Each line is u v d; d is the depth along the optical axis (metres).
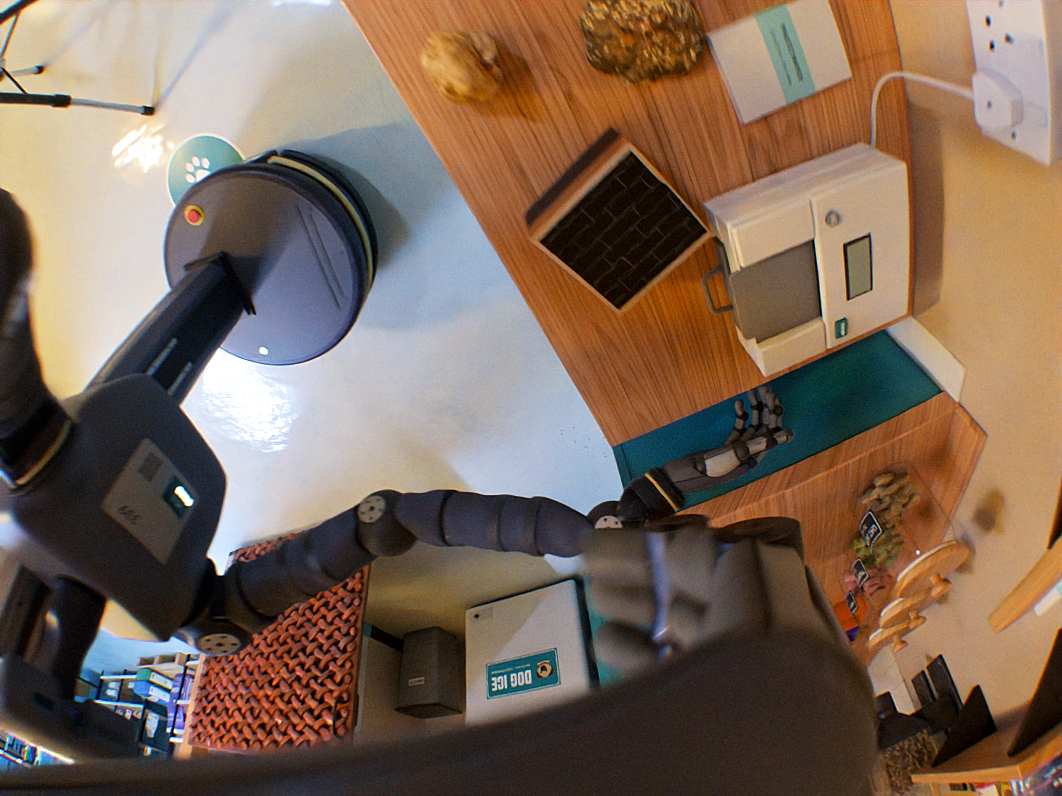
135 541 0.427
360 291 1.048
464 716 2.676
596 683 2.109
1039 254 0.309
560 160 0.448
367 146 1.057
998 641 0.542
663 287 0.557
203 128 0.937
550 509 0.549
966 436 0.547
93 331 1.242
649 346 0.613
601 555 0.088
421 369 1.528
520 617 2.428
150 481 0.467
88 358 1.305
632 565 0.084
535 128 0.424
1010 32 0.182
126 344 0.673
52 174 0.869
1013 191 0.311
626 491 0.532
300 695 1.369
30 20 0.530
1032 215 0.298
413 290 1.341
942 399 0.582
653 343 0.610
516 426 1.736
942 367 0.579
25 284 0.146
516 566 2.396
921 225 0.505
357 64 0.920
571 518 0.533
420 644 2.771
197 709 1.417
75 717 0.245
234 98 0.908
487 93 0.357
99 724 0.270
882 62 0.376
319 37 0.859
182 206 0.837
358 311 1.085
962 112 0.328
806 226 0.421
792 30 0.353
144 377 0.493
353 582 1.665
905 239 0.433
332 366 1.480
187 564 0.514
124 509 0.420
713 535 0.068
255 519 1.976
